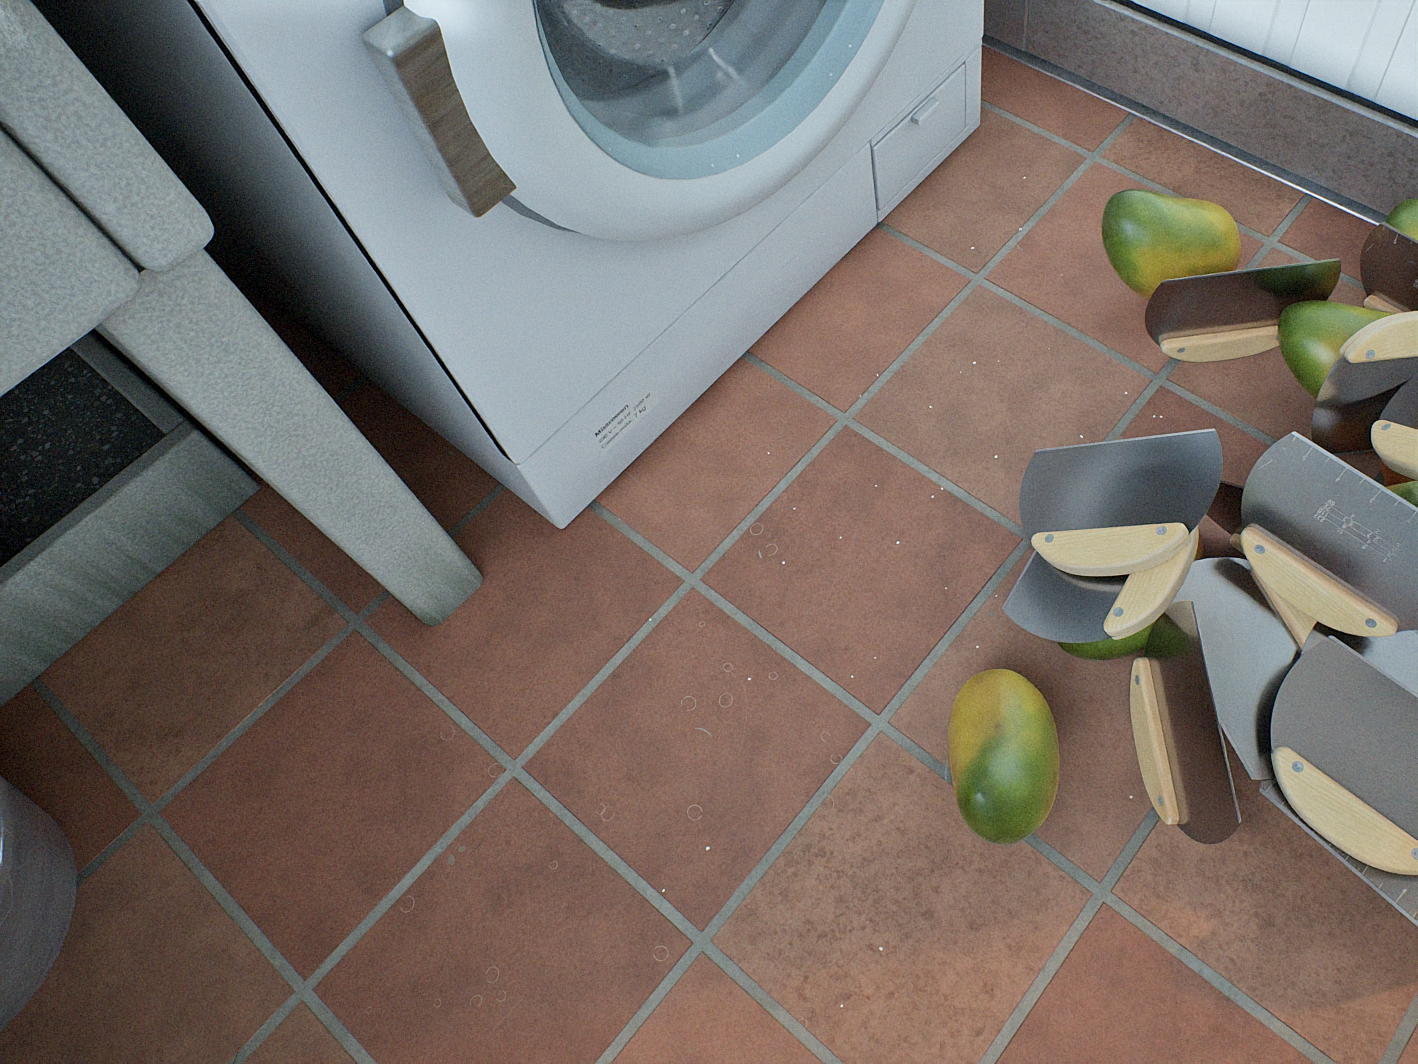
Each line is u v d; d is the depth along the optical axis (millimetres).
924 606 906
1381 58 968
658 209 743
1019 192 1129
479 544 963
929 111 1039
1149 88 1144
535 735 873
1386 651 796
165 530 949
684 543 950
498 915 806
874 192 1061
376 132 599
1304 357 917
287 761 876
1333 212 1088
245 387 627
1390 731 755
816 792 836
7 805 761
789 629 904
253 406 639
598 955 787
